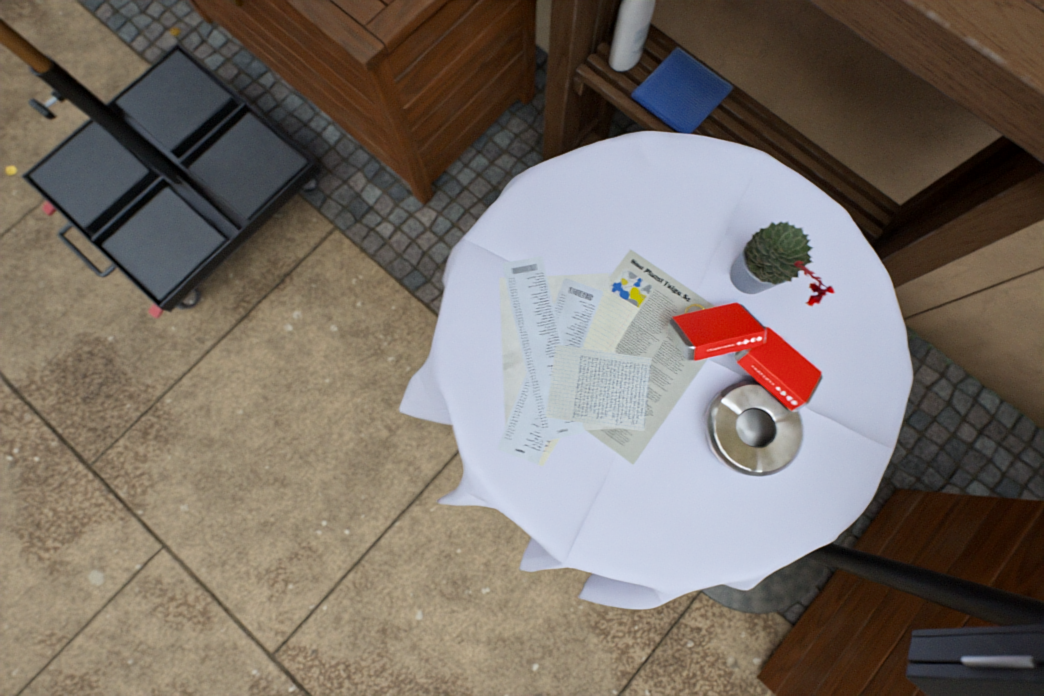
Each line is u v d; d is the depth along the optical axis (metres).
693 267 0.664
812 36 0.989
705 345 0.569
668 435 0.625
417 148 1.255
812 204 0.676
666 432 0.626
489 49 1.215
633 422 0.627
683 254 0.667
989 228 0.680
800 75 1.067
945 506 1.124
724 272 0.663
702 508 0.609
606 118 1.401
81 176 1.325
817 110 1.102
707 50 1.176
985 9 0.511
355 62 0.945
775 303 0.655
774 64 1.089
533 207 0.676
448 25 1.051
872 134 1.058
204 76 1.378
